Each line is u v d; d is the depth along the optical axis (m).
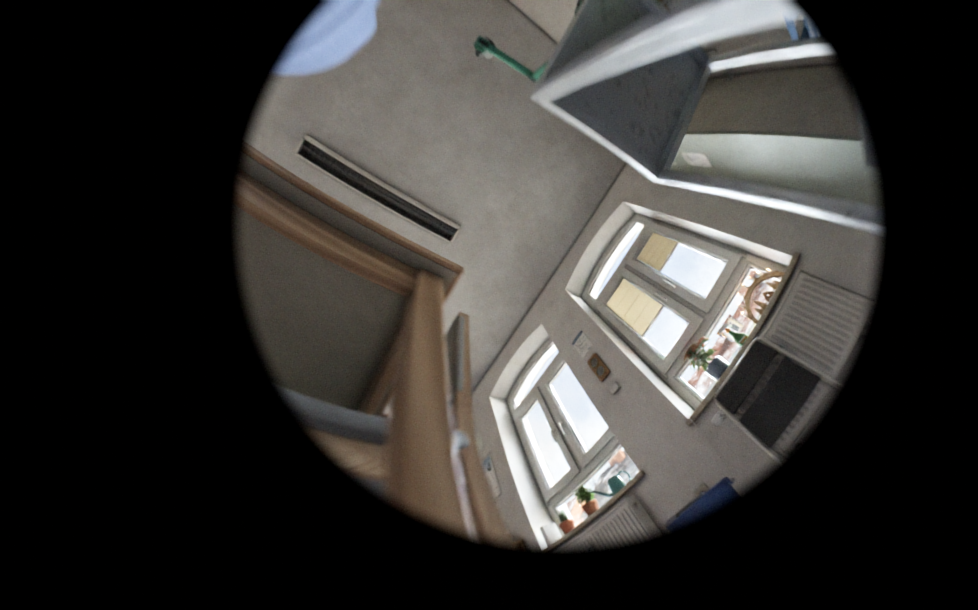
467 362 0.595
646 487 1.124
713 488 0.705
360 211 1.987
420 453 0.176
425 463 0.170
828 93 0.862
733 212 1.654
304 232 0.345
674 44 0.287
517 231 2.641
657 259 2.232
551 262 2.903
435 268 0.538
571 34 0.678
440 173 2.195
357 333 0.496
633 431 1.393
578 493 1.420
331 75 1.601
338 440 0.252
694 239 2.033
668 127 0.956
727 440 1.003
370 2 0.387
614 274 2.561
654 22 0.291
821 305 0.913
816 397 0.746
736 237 1.564
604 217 2.772
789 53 0.625
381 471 0.252
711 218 1.774
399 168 2.041
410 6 1.689
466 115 2.152
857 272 0.904
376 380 0.490
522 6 1.983
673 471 1.089
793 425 0.758
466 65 2.029
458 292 2.550
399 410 0.213
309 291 0.433
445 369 0.301
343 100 1.701
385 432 0.301
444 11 1.813
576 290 2.739
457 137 2.173
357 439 0.274
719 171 1.657
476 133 2.230
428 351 0.311
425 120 2.025
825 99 0.868
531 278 2.853
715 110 1.424
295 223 0.344
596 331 2.067
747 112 1.222
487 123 2.244
